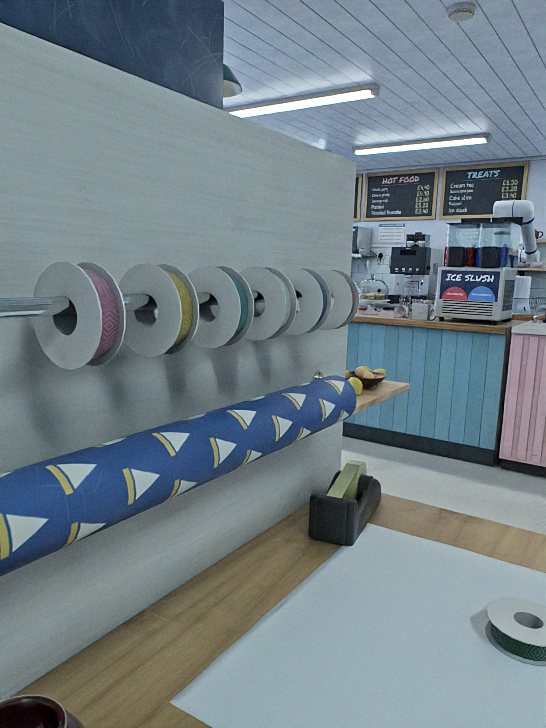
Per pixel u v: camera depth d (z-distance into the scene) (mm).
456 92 3507
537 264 5239
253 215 616
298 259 704
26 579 431
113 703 426
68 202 422
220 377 602
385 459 3745
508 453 3547
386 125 4342
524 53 2862
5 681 427
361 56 2962
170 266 425
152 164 487
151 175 487
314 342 764
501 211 4452
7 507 331
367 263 6383
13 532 329
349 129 4496
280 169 648
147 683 447
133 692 437
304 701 432
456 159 5559
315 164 711
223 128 558
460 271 3661
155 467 424
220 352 596
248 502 676
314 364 772
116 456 406
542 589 597
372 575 615
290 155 662
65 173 417
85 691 437
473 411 3686
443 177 5784
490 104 3734
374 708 427
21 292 400
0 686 424
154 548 547
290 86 3480
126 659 474
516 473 3549
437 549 675
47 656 456
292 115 4134
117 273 469
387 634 514
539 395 3403
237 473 650
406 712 424
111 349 370
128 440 431
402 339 3893
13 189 386
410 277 5607
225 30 2685
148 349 423
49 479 361
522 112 3896
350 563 639
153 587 553
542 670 474
